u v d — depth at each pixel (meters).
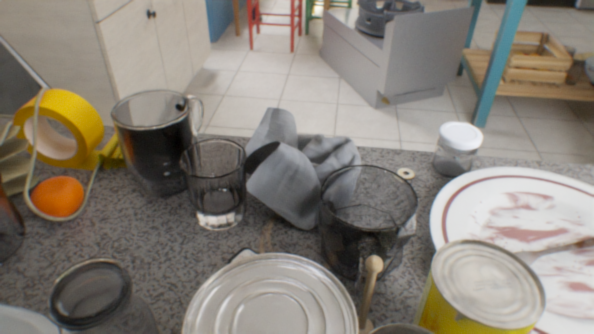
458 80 2.808
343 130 2.294
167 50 2.152
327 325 0.248
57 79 1.706
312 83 2.738
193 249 0.442
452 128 0.530
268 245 0.448
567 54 2.252
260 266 0.283
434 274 0.299
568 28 3.655
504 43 2.040
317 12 3.893
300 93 2.625
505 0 4.158
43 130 0.550
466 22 2.276
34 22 1.567
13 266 0.421
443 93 2.657
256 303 0.260
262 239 0.455
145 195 0.508
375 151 0.589
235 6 3.235
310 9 3.637
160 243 0.448
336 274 0.419
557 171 0.560
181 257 0.433
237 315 0.253
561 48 2.321
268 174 0.455
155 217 0.479
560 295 0.399
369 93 2.496
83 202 0.491
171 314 0.381
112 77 1.671
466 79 2.822
